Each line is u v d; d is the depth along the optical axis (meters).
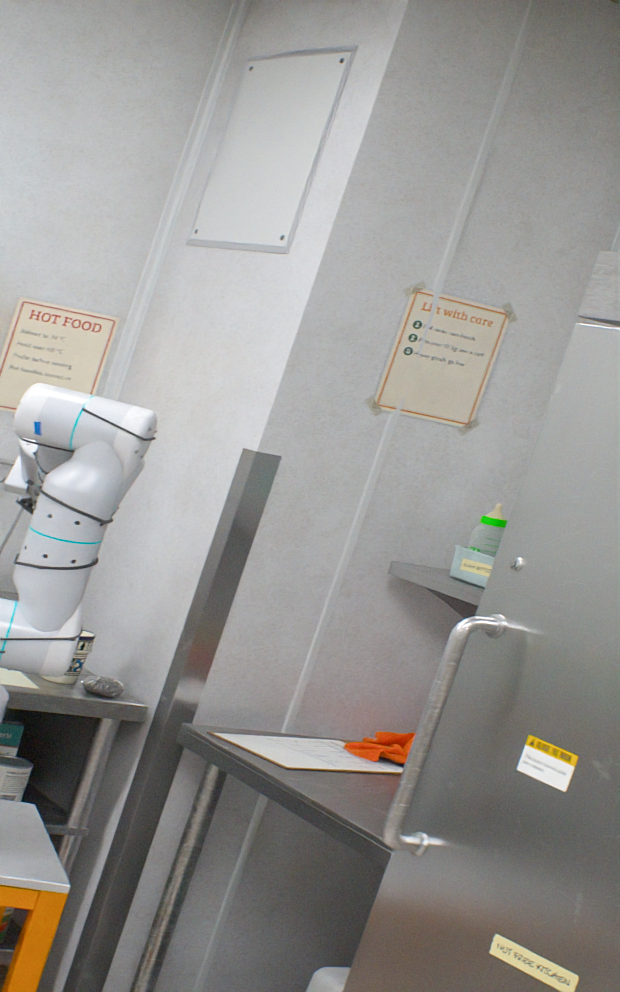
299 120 3.589
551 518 2.415
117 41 3.823
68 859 3.546
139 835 3.513
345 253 3.422
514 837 2.330
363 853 2.874
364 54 3.446
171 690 3.491
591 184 3.621
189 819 3.424
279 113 3.665
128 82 3.855
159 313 3.911
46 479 2.727
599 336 2.419
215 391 3.623
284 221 3.544
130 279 3.959
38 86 3.773
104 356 3.967
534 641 2.387
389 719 3.702
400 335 3.510
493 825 2.369
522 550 2.450
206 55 3.915
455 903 2.395
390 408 3.537
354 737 3.676
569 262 3.640
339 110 3.475
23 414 2.703
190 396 3.706
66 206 3.859
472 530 3.685
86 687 3.500
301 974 3.753
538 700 2.353
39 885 2.666
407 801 2.448
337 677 3.626
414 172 3.445
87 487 2.700
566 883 2.231
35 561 2.735
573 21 3.519
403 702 3.707
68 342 3.925
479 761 2.422
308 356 3.438
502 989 2.281
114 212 3.908
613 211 3.658
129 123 3.877
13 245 3.829
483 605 2.492
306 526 3.518
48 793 3.824
